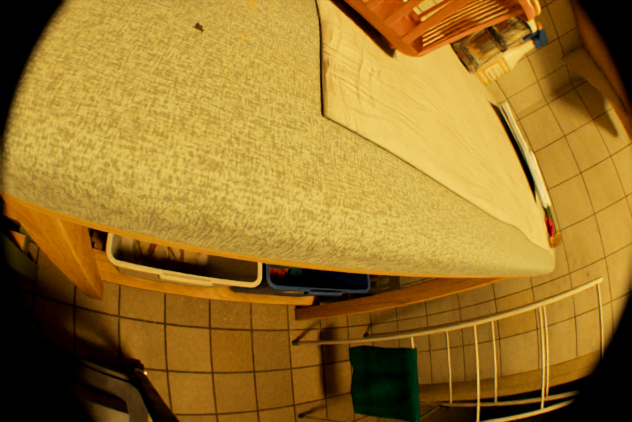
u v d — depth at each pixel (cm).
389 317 119.8
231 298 81.4
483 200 15.4
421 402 83.4
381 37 15.1
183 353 72.4
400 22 17.9
